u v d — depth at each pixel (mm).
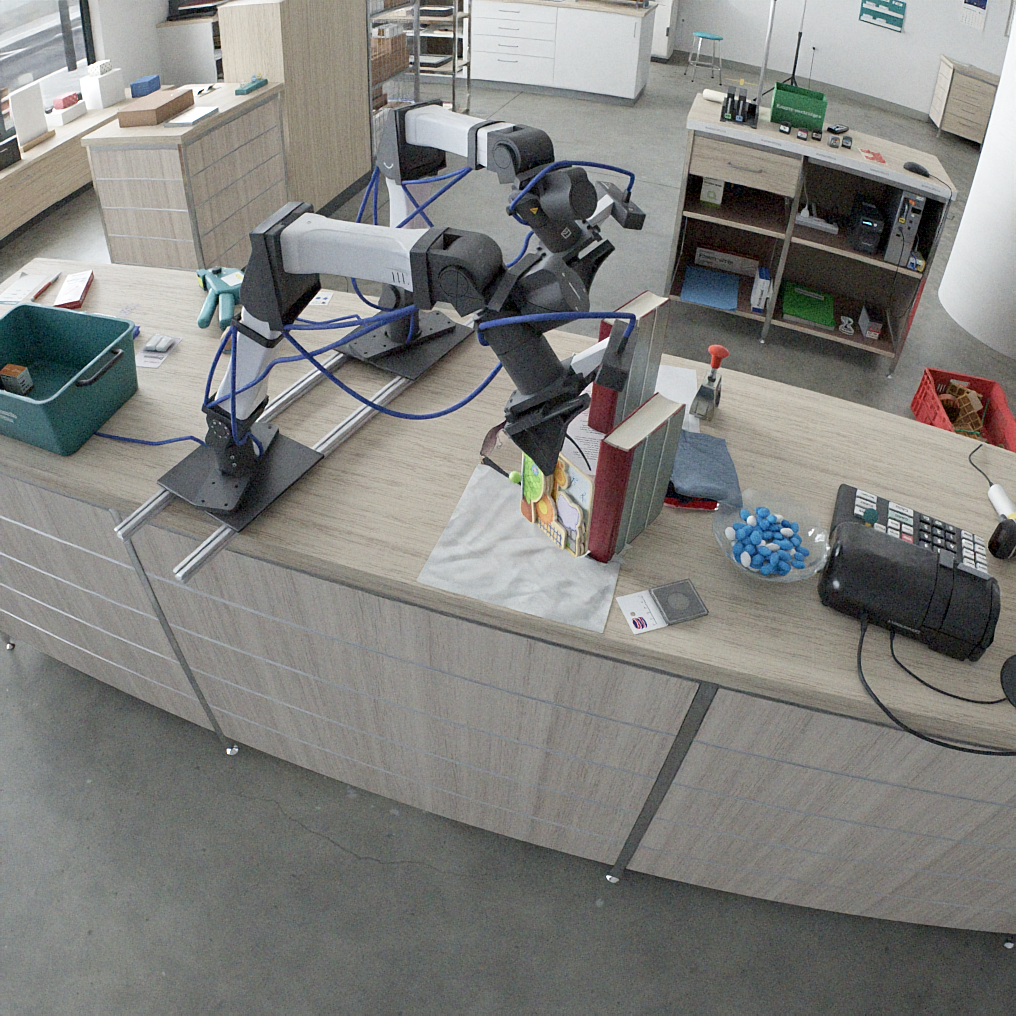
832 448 1308
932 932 1529
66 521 1331
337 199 4077
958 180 5511
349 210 4112
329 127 3728
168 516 1162
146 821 1720
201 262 3096
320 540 1123
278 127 3303
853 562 1014
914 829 1167
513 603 1054
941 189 2478
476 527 1149
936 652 1002
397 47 4229
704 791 1258
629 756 1246
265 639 1360
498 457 1257
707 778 1225
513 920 1612
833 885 1405
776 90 2673
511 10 5447
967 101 6127
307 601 1220
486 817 1614
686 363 1465
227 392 1034
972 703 939
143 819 1723
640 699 1120
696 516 1179
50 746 1834
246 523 1106
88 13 4583
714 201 3009
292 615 1266
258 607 1287
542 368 844
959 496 1235
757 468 1261
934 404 2779
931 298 3765
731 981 1495
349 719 1475
